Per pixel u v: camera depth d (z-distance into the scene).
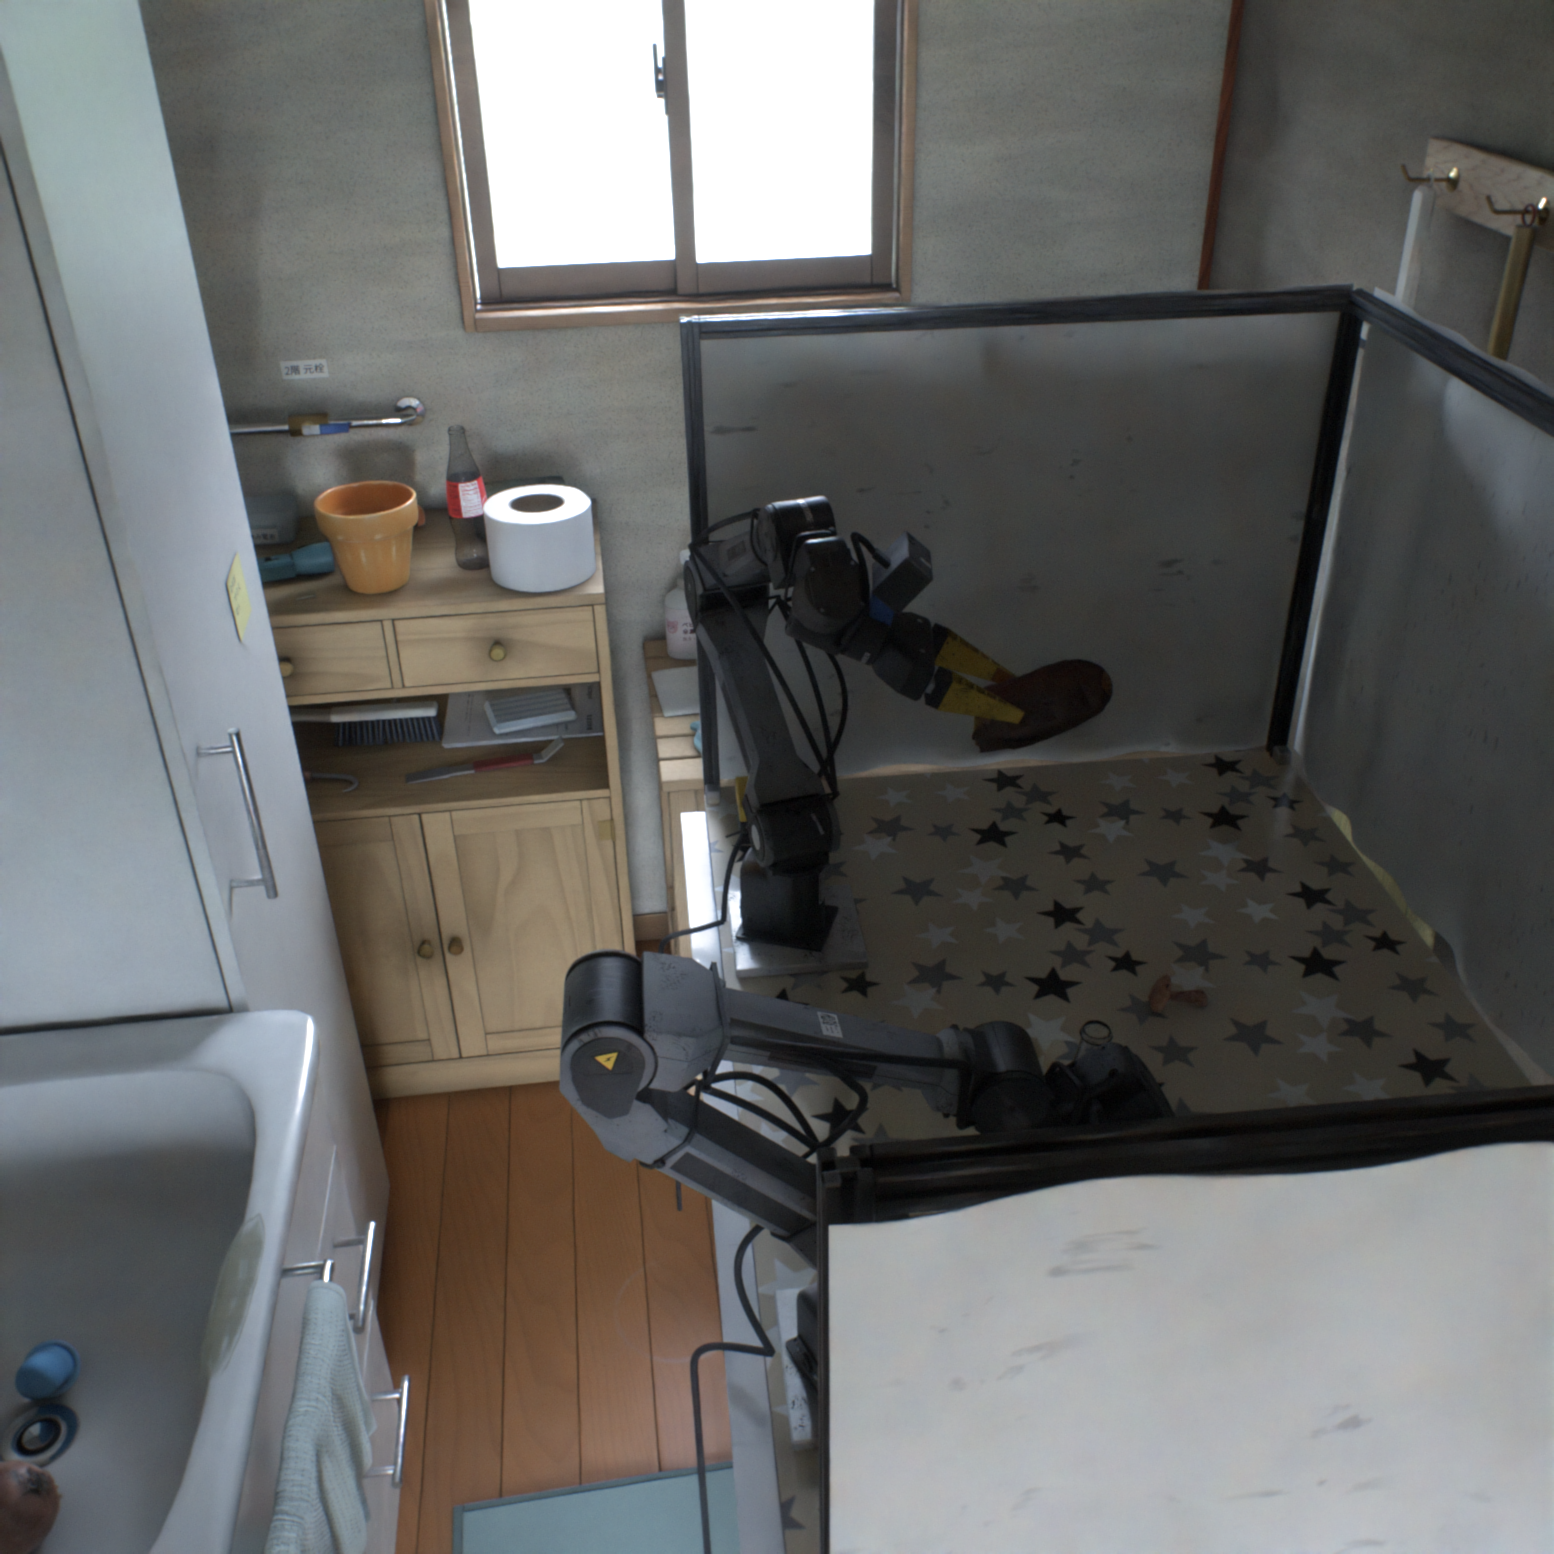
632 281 2.403
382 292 2.304
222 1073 1.514
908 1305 0.567
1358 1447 0.660
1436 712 1.592
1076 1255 0.578
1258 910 1.666
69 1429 1.349
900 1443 0.609
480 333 2.355
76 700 1.403
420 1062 2.587
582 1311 2.236
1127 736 1.945
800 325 1.600
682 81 2.232
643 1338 2.194
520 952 2.501
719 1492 1.978
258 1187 1.381
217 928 1.554
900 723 1.913
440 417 2.413
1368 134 1.940
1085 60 2.268
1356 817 1.768
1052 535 1.787
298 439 2.401
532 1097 2.622
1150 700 1.924
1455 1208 0.585
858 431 1.703
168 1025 1.574
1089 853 1.765
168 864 1.506
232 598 1.681
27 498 1.301
